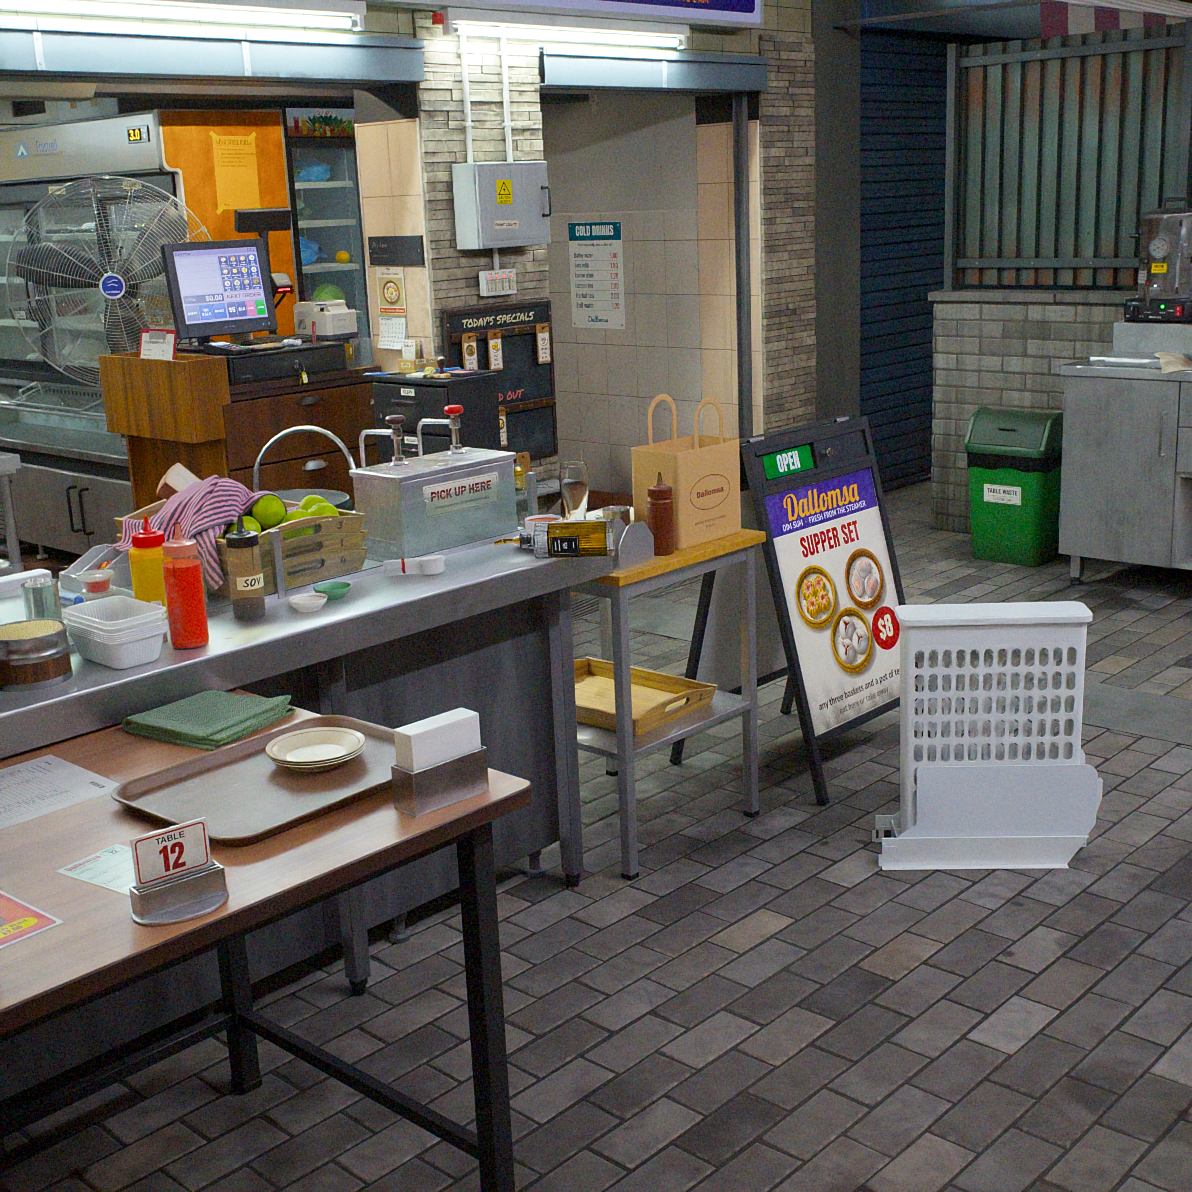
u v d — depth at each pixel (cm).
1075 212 655.3
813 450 419.2
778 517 406.0
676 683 400.0
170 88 583.4
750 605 388.1
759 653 453.9
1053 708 369.9
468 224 554.7
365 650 316.4
